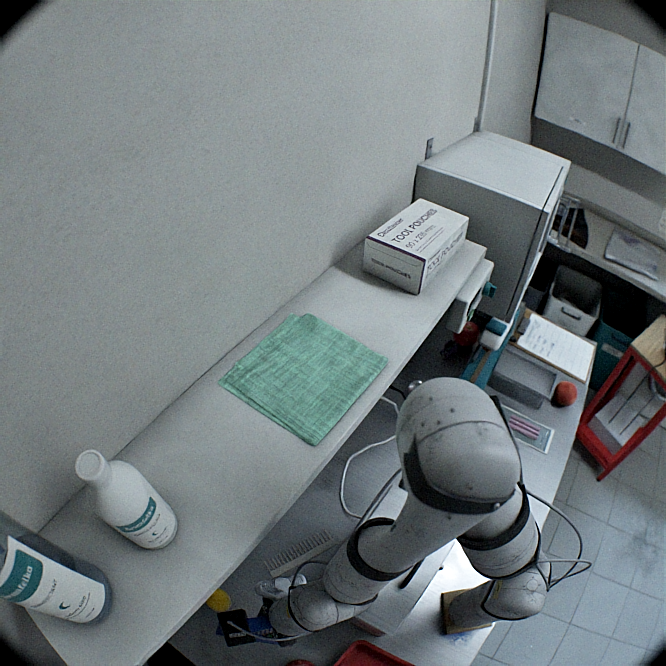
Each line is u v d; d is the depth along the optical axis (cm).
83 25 19.1
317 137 52.1
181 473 44.3
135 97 27.7
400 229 68.6
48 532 36.2
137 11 22.1
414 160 81.7
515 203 75.2
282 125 45.3
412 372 122.1
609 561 149.3
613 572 144.4
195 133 35.6
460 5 64.5
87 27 19.5
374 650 65.6
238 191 45.1
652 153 142.7
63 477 38.1
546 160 95.6
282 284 62.1
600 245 183.0
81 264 31.6
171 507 41.1
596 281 224.0
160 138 32.5
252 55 35.4
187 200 39.4
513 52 110.0
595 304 218.1
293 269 62.8
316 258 67.1
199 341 51.4
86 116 24.8
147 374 45.4
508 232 80.3
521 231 78.2
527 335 133.2
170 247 40.5
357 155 62.6
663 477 178.6
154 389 47.5
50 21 16.4
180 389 52.0
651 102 125.7
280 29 35.9
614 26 126.6
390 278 68.4
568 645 121.6
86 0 17.6
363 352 57.6
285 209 54.2
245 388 53.0
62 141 24.1
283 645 55.6
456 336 126.8
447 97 81.1
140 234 36.2
